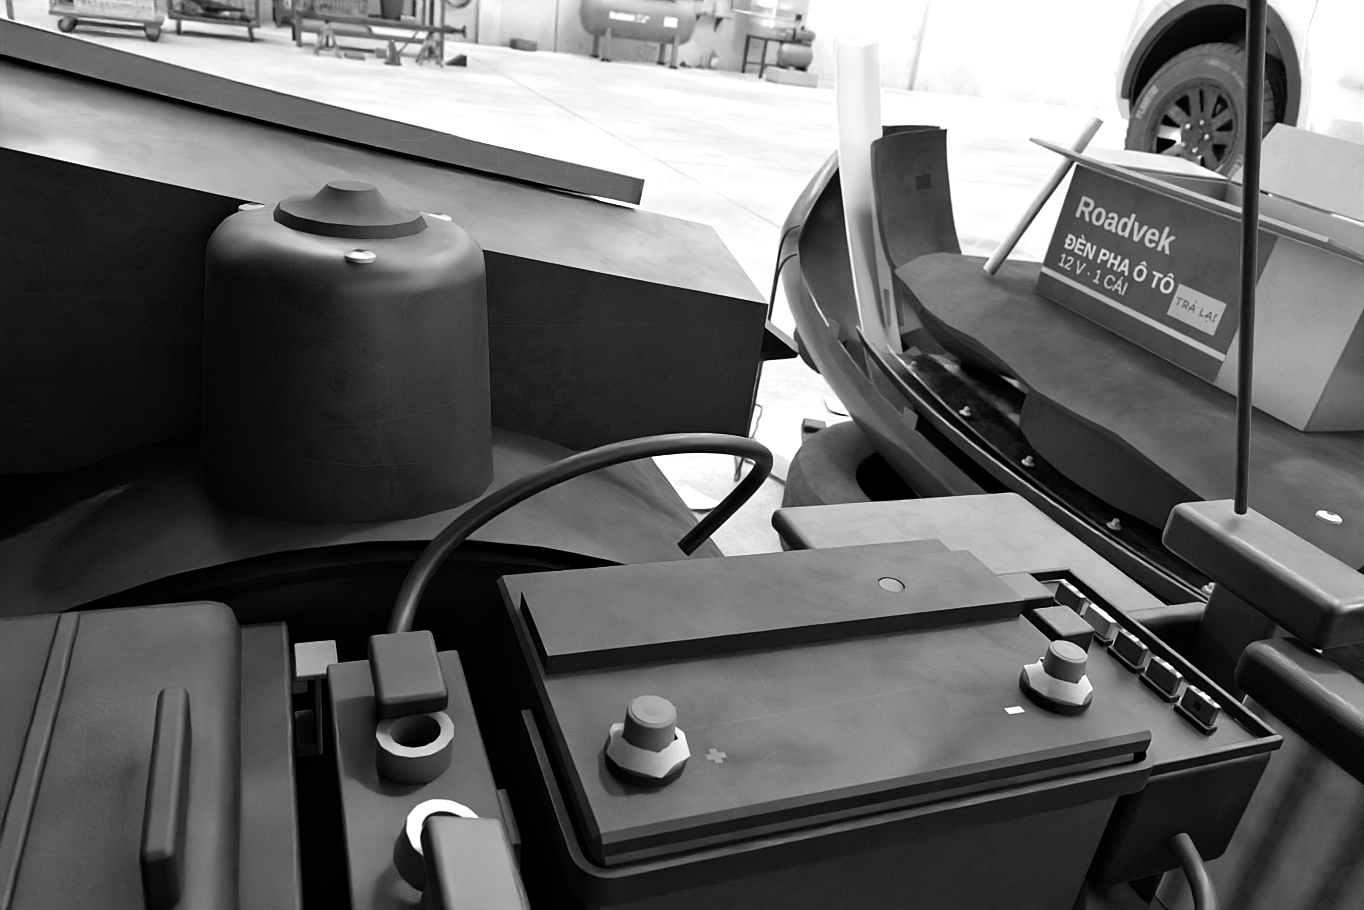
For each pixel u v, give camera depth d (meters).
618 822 0.361
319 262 0.482
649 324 0.693
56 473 0.605
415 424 0.522
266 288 0.483
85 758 0.358
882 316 1.932
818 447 1.920
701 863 0.368
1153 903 0.697
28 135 0.536
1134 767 0.446
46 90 0.581
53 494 0.581
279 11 10.021
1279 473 1.096
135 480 0.573
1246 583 0.637
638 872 0.358
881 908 0.437
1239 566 0.641
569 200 0.746
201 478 0.562
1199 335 1.336
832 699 0.440
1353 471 1.120
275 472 0.514
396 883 0.361
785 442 2.393
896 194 1.942
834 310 1.959
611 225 0.735
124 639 0.418
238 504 0.529
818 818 0.396
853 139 1.942
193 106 0.692
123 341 0.579
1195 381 1.328
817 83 12.051
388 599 0.517
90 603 0.495
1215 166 4.021
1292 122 3.682
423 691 0.413
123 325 0.576
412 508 0.538
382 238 0.511
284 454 0.510
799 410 2.569
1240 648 0.728
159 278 0.571
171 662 0.409
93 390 0.585
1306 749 0.588
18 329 0.558
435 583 0.523
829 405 2.661
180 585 0.496
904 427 1.642
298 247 0.488
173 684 0.398
